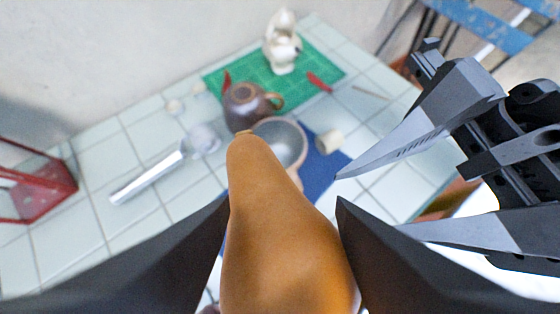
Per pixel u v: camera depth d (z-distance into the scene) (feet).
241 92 1.223
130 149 1.385
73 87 1.315
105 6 1.135
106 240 1.148
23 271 1.091
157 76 1.597
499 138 0.340
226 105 1.221
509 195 0.329
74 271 1.087
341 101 1.518
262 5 1.706
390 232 0.203
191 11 1.414
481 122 0.388
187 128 1.446
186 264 0.196
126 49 1.342
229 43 1.774
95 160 1.356
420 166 1.293
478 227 0.278
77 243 1.144
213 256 0.253
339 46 1.763
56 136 1.464
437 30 4.220
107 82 1.414
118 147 1.394
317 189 1.236
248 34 1.825
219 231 0.266
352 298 0.247
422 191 1.227
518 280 1.152
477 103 0.306
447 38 4.161
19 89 1.165
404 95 1.529
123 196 1.182
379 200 1.210
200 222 0.218
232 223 0.312
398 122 1.432
